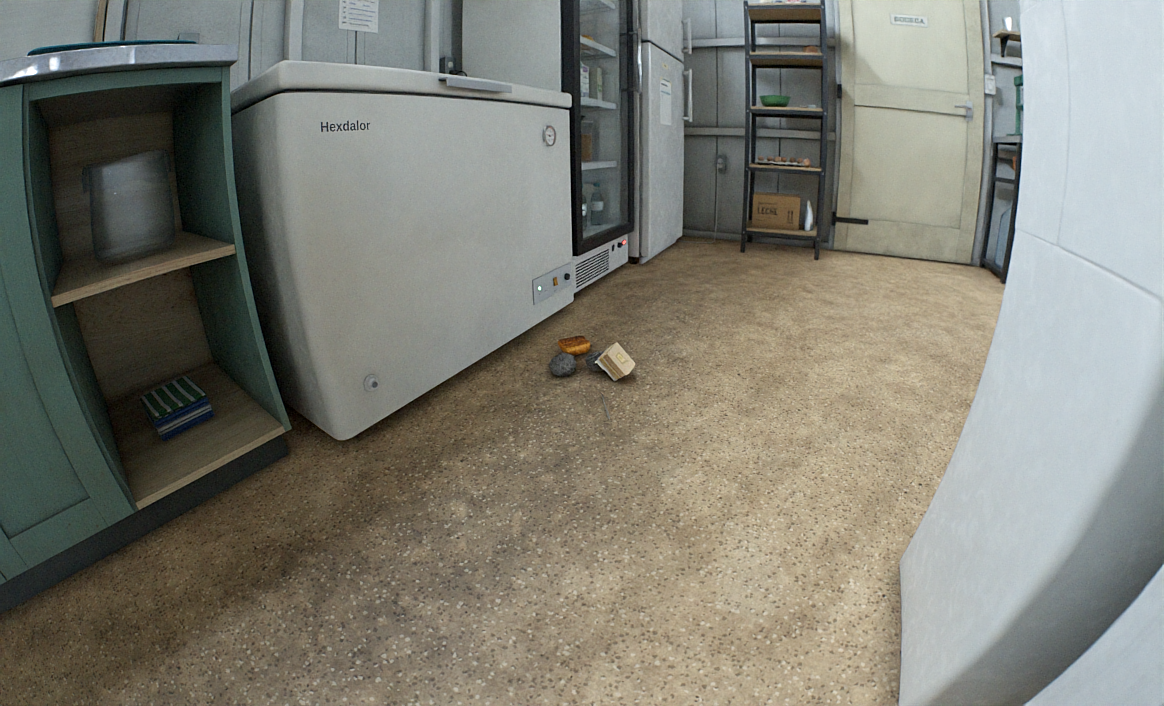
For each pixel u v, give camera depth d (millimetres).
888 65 2295
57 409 314
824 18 2139
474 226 1195
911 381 1109
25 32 348
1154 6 99
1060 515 189
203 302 906
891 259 2513
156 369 823
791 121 2746
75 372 377
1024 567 208
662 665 435
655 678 415
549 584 581
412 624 477
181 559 447
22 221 266
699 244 2952
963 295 1796
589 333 1561
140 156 745
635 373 1274
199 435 671
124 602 295
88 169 605
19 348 261
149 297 809
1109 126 187
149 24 704
